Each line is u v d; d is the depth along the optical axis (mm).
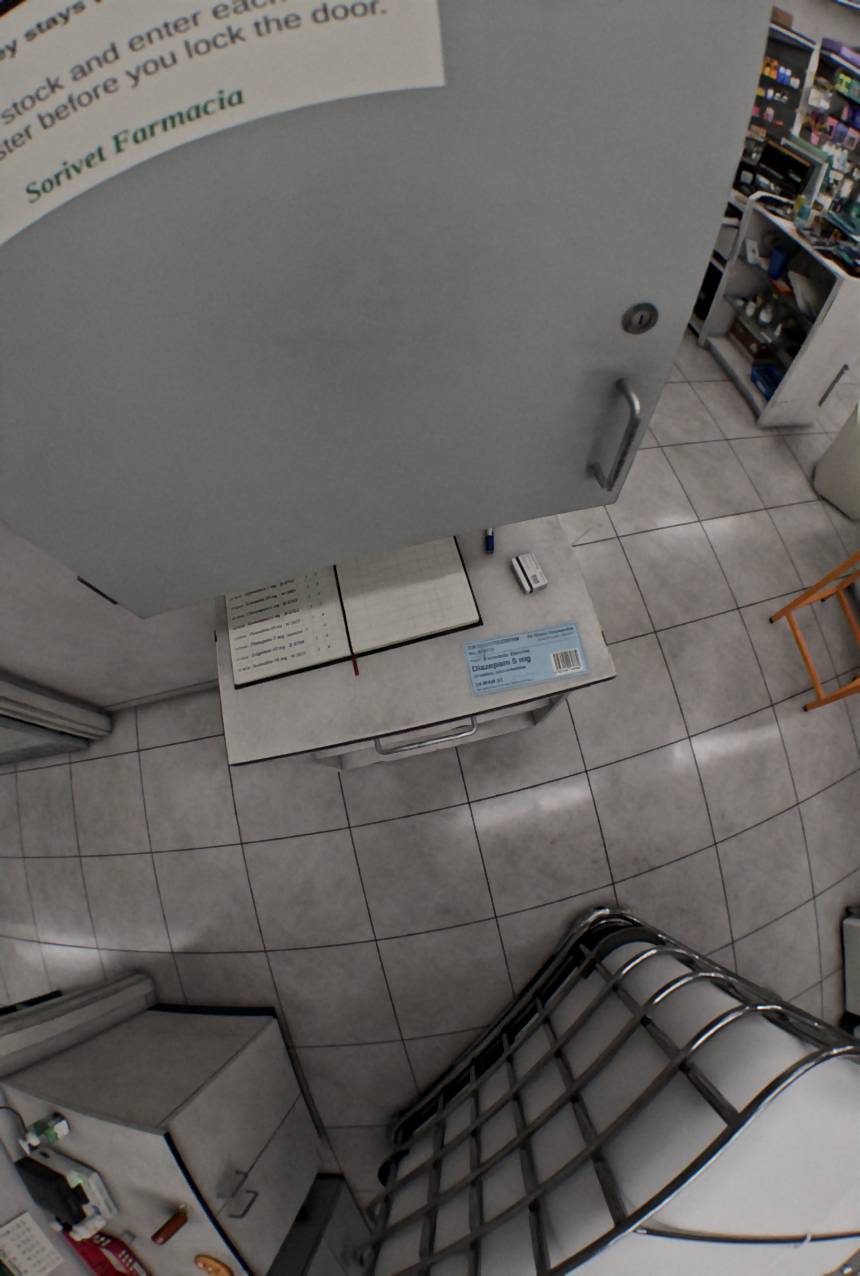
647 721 1601
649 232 217
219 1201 510
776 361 2020
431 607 812
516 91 130
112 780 1683
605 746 1589
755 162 1931
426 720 773
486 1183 559
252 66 98
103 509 357
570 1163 444
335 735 776
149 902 1516
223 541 456
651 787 1527
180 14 58
